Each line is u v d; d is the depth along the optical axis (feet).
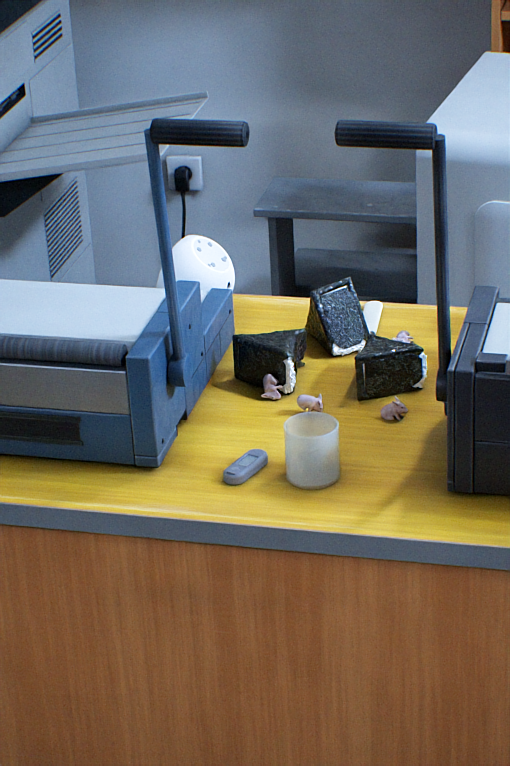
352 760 6.665
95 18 13.565
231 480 6.467
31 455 6.688
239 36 13.359
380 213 12.164
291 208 12.321
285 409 6.969
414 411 6.903
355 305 7.349
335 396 7.044
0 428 6.663
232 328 7.461
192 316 6.860
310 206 12.337
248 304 7.842
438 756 6.559
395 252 13.879
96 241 14.464
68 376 6.485
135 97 13.792
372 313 7.662
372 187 12.598
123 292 7.460
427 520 6.201
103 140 11.894
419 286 10.310
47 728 6.956
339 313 7.324
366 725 6.571
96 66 13.748
